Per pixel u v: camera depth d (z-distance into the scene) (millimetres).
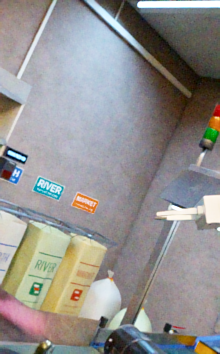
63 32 3322
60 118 3528
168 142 4616
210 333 3684
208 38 3694
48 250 3320
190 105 4613
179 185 1520
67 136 3631
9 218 3300
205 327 3728
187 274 3996
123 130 4083
